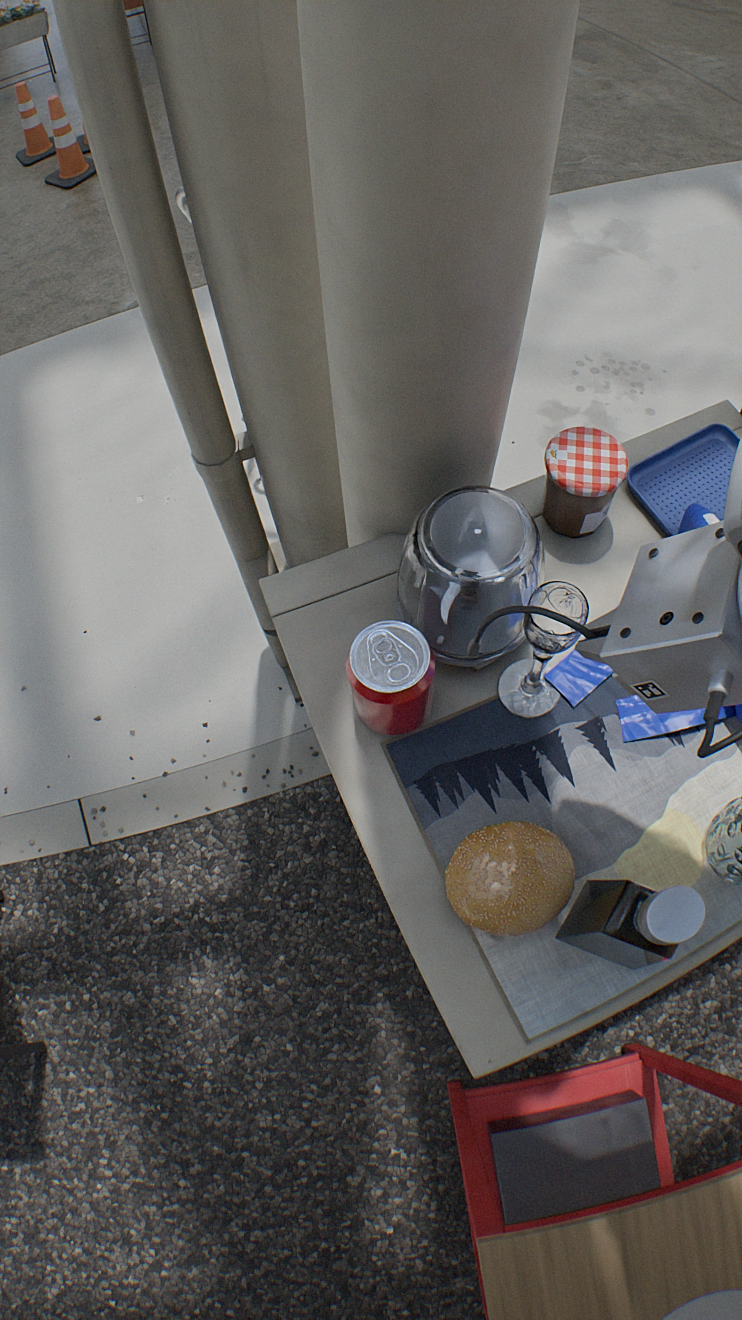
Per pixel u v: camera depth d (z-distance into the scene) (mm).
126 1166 771
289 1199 749
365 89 359
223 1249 649
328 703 633
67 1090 880
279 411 1036
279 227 798
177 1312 527
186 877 1251
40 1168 733
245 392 1048
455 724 613
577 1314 227
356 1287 598
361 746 604
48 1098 858
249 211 781
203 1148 822
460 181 398
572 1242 284
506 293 496
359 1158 819
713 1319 187
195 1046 986
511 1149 682
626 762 573
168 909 1198
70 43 625
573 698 617
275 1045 997
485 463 691
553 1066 941
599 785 561
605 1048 953
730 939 445
